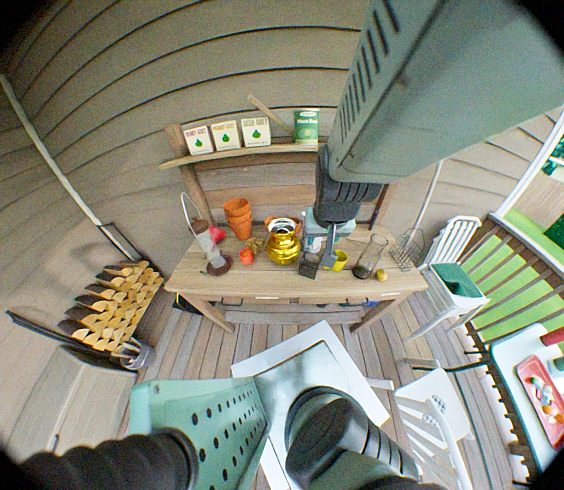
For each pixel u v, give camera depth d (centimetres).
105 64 29.3
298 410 19.2
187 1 20.6
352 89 5.4
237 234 77.2
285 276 61.1
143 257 125.0
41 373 38.5
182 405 7.1
